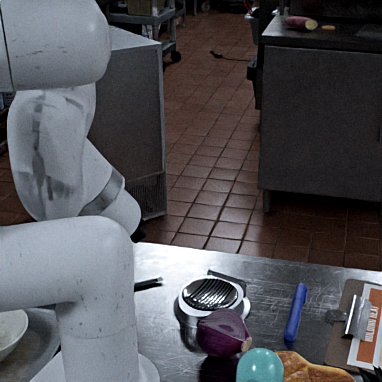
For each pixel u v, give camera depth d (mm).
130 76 2640
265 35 2658
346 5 2928
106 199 760
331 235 2990
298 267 1063
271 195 3130
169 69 5494
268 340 892
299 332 910
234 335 833
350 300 973
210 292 949
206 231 2989
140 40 2701
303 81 2730
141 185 2949
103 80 2568
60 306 615
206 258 1080
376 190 2926
